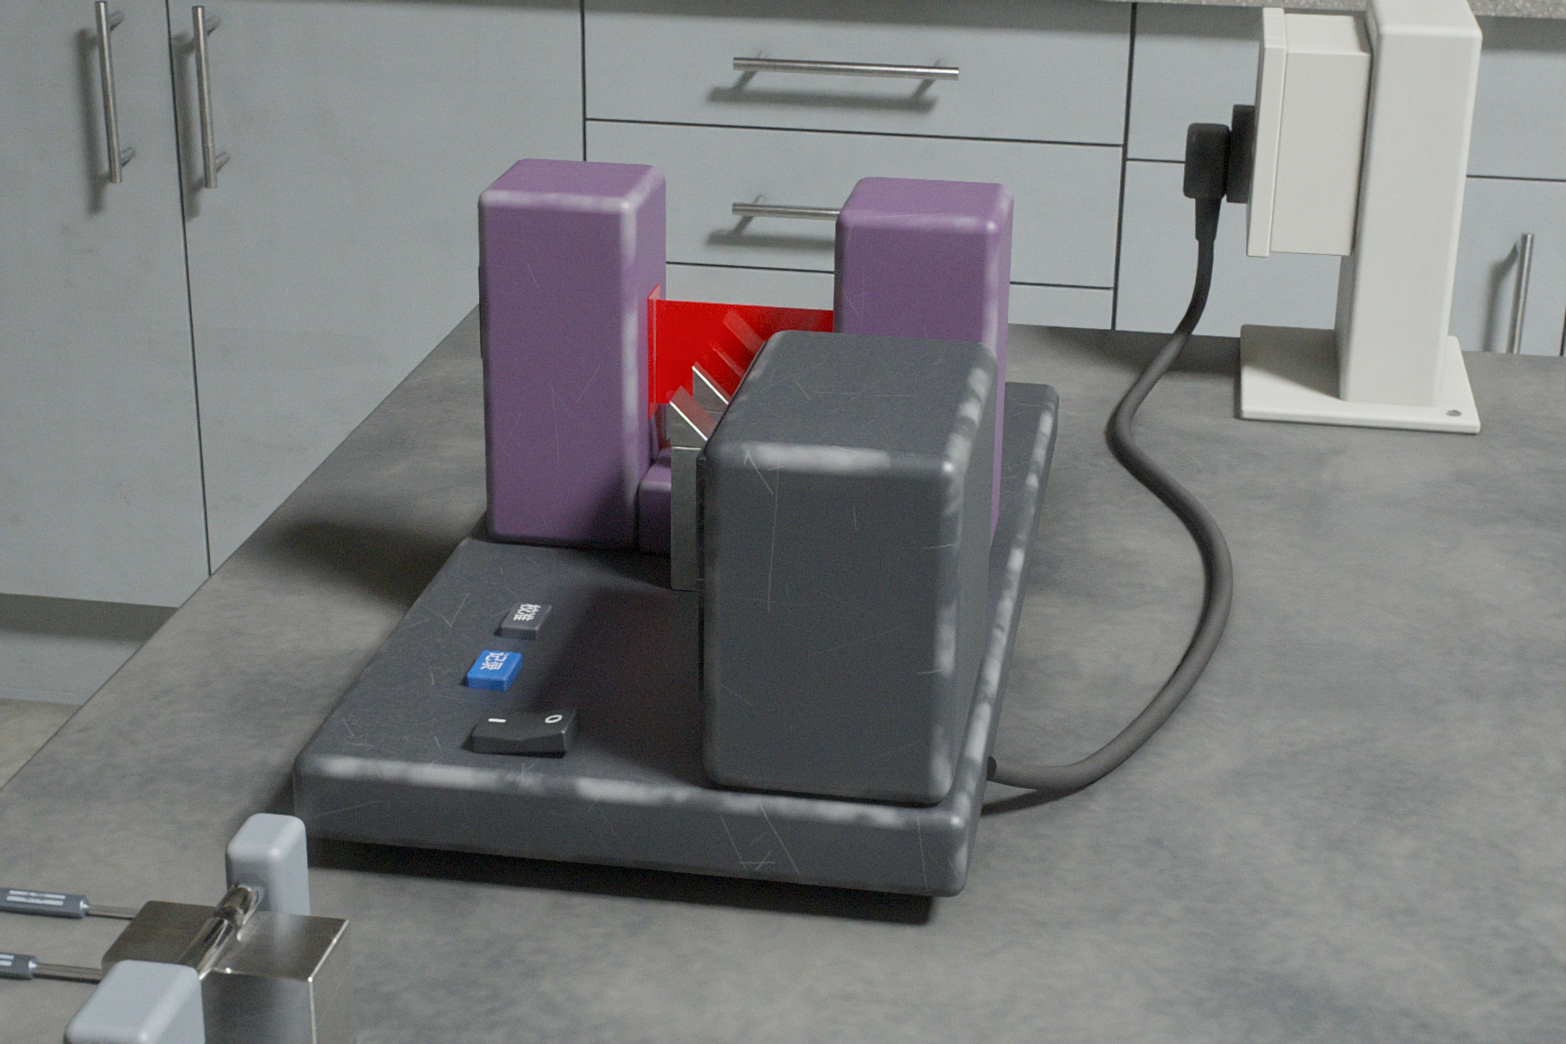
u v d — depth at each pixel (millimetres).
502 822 666
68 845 697
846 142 2305
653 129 2331
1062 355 1120
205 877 682
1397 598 870
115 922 660
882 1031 616
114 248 2463
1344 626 847
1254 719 780
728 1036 613
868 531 622
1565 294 2247
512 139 2357
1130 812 723
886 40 2266
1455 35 987
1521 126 2202
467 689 711
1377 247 1021
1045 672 810
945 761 643
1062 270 2314
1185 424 1036
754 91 2303
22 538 2595
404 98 2360
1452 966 648
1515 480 980
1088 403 1059
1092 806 726
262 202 2420
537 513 804
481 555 803
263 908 479
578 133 2344
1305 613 857
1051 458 946
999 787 736
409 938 654
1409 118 1001
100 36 2341
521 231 772
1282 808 727
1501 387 1086
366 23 2340
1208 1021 623
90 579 2599
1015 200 2298
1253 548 911
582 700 705
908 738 640
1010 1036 615
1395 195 1013
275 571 879
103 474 2553
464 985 633
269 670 804
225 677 799
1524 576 890
